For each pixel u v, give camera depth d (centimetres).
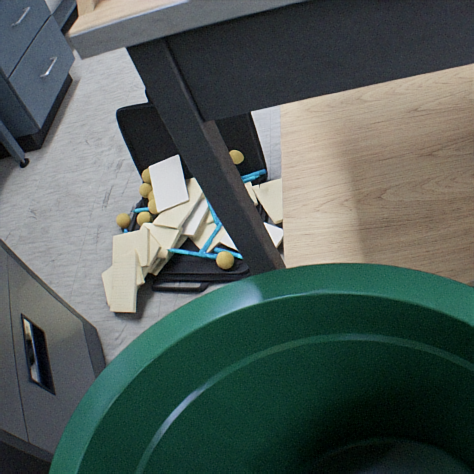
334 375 64.2
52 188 154.7
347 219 98.2
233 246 121.1
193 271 119.7
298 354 59.3
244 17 44.1
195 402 54.3
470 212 93.8
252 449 66.4
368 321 54.6
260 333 55.1
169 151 138.0
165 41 44.2
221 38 45.2
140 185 148.2
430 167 104.2
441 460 77.6
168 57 44.8
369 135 114.7
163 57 44.7
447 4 45.6
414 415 71.9
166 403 51.2
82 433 40.9
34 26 171.1
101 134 172.1
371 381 65.4
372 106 122.0
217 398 56.9
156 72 45.7
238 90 49.3
